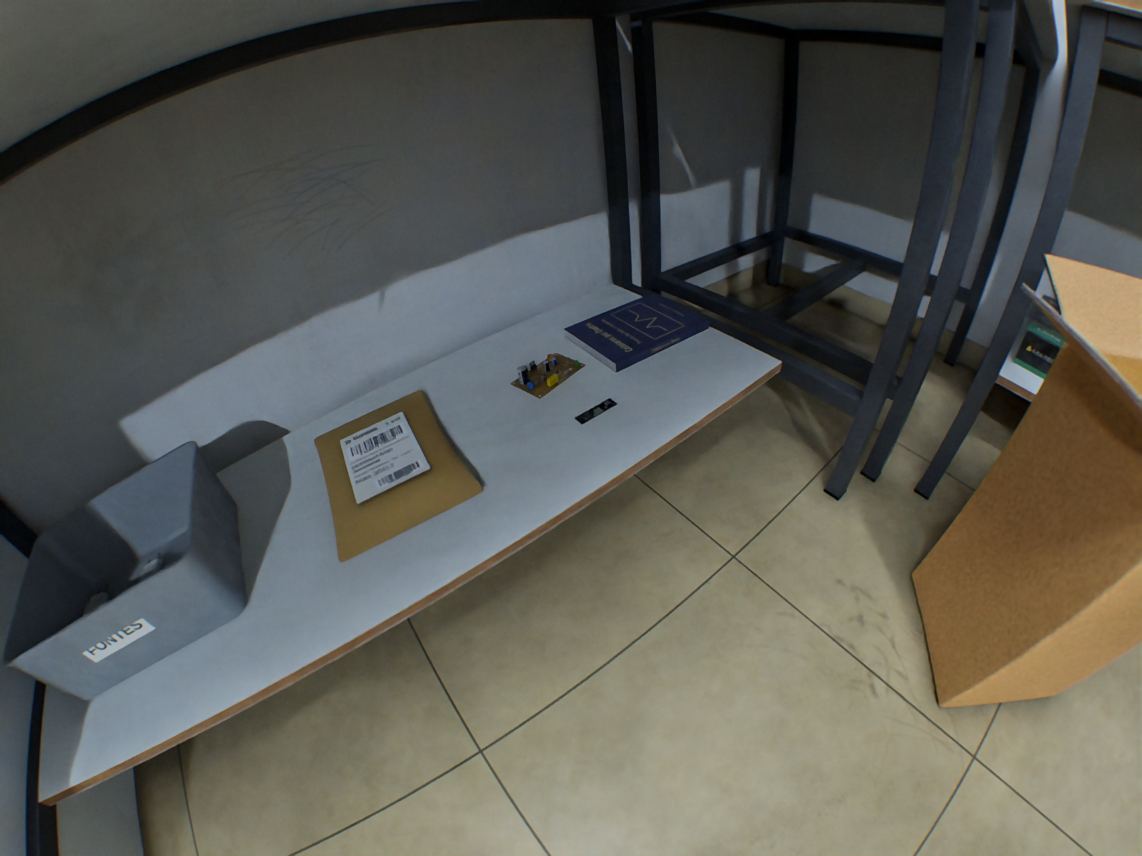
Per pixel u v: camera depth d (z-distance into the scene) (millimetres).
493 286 805
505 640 580
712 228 1077
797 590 574
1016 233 664
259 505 550
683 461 795
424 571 452
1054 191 304
